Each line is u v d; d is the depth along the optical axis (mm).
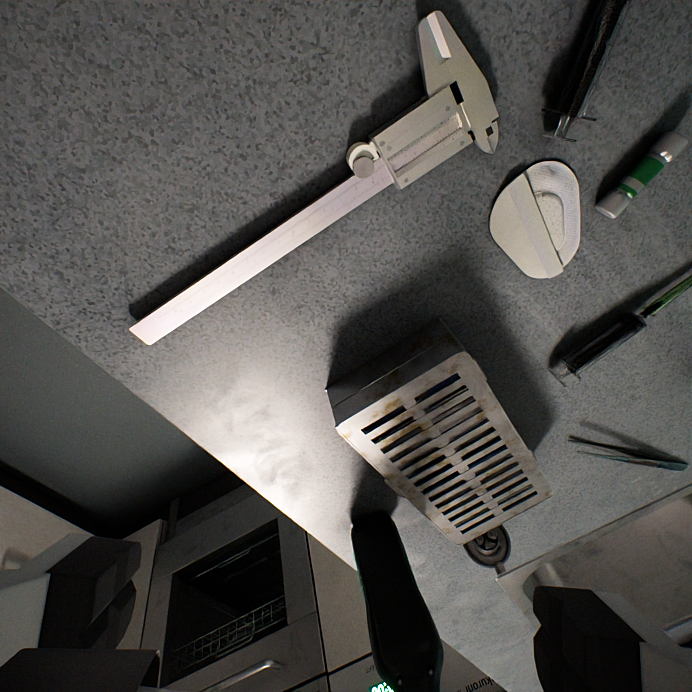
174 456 1580
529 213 244
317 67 191
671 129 238
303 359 271
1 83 173
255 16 177
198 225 216
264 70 187
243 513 1399
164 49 177
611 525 459
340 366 280
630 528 765
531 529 435
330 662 969
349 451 323
